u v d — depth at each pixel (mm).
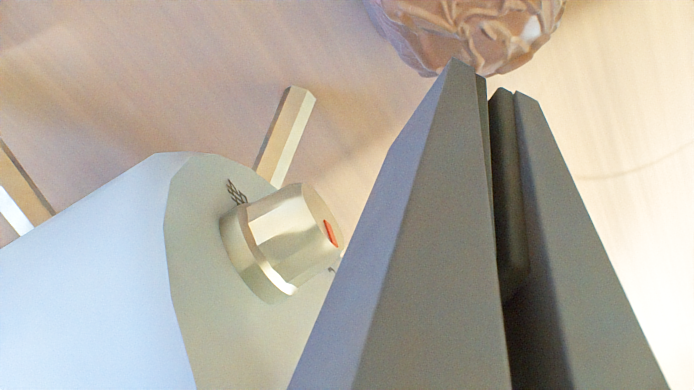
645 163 228
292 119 172
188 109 176
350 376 60
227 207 138
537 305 80
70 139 174
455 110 97
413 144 95
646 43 198
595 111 209
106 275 109
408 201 78
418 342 64
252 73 174
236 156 189
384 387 59
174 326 104
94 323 105
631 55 199
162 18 160
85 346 105
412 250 72
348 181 203
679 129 222
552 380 72
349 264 90
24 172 149
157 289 107
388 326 64
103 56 163
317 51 175
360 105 188
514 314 83
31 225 144
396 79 185
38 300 113
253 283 128
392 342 63
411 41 153
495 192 95
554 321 76
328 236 129
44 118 169
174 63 168
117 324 104
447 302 69
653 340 297
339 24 171
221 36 166
